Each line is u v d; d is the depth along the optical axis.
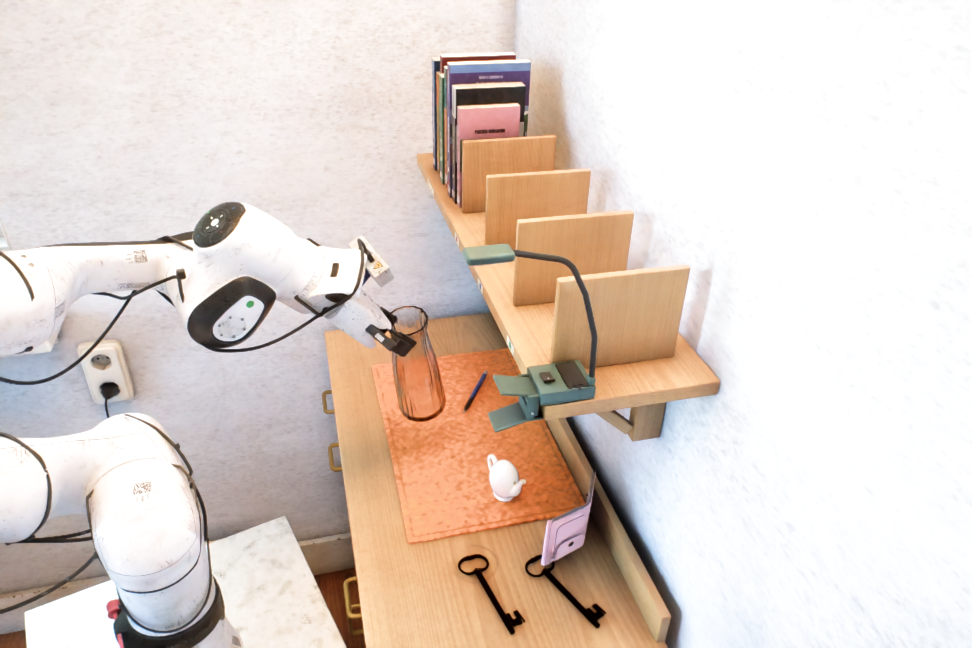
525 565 1.116
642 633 1.032
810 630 0.731
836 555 0.679
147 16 1.266
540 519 1.201
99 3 1.238
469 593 1.079
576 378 0.806
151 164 1.394
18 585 1.833
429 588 1.085
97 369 1.562
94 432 0.870
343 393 1.467
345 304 1.001
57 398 1.596
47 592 0.825
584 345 0.831
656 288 0.815
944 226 0.524
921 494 0.573
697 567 0.948
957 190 0.511
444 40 1.413
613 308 0.814
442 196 1.266
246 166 1.441
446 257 1.660
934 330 0.543
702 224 0.842
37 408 1.596
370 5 1.347
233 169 1.437
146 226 1.452
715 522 0.890
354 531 1.171
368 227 1.574
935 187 0.528
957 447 0.535
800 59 0.651
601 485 1.254
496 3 1.402
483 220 1.188
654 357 0.869
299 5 1.317
